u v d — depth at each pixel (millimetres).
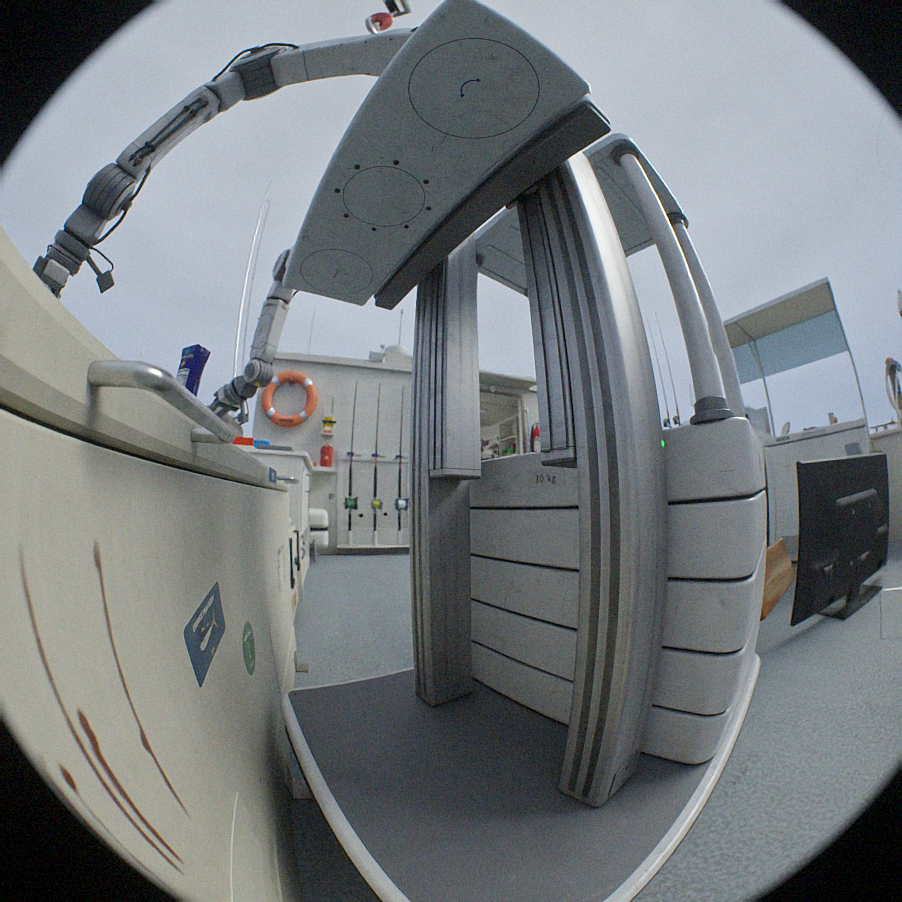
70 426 71
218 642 234
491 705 409
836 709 207
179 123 158
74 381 66
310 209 338
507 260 739
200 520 239
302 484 1735
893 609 329
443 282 490
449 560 467
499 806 195
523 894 72
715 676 213
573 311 286
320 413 3248
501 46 140
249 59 155
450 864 113
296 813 245
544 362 312
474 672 497
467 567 484
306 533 2327
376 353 3525
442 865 111
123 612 95
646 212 350
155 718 85
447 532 472
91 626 64
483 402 4897
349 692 424
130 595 107
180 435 190
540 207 333
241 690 264
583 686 228
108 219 161
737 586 225
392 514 3394
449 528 475
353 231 391
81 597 63
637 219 552
